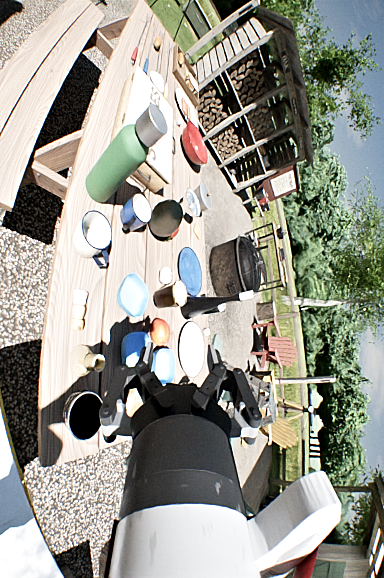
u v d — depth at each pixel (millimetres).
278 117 3108
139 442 101
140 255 644
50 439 332
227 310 3097
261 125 3026
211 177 3414
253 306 4540
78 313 410
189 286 873
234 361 3063
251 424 135
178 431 96
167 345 694
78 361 419
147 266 665
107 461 1087
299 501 60
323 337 31286
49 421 339
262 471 3752
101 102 564
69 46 735
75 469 911
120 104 610
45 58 632
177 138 996
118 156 399
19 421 734
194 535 55
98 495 979
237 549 54
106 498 1016
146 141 376
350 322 28424
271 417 2034
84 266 467
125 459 1199
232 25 4776
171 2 3644
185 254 871
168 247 784
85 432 354
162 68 982
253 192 4977
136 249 632
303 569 58
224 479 80
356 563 1935
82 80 1264
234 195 4614
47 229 999
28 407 786
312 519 52
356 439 23665
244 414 146
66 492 832
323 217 39960
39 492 717
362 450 21453
